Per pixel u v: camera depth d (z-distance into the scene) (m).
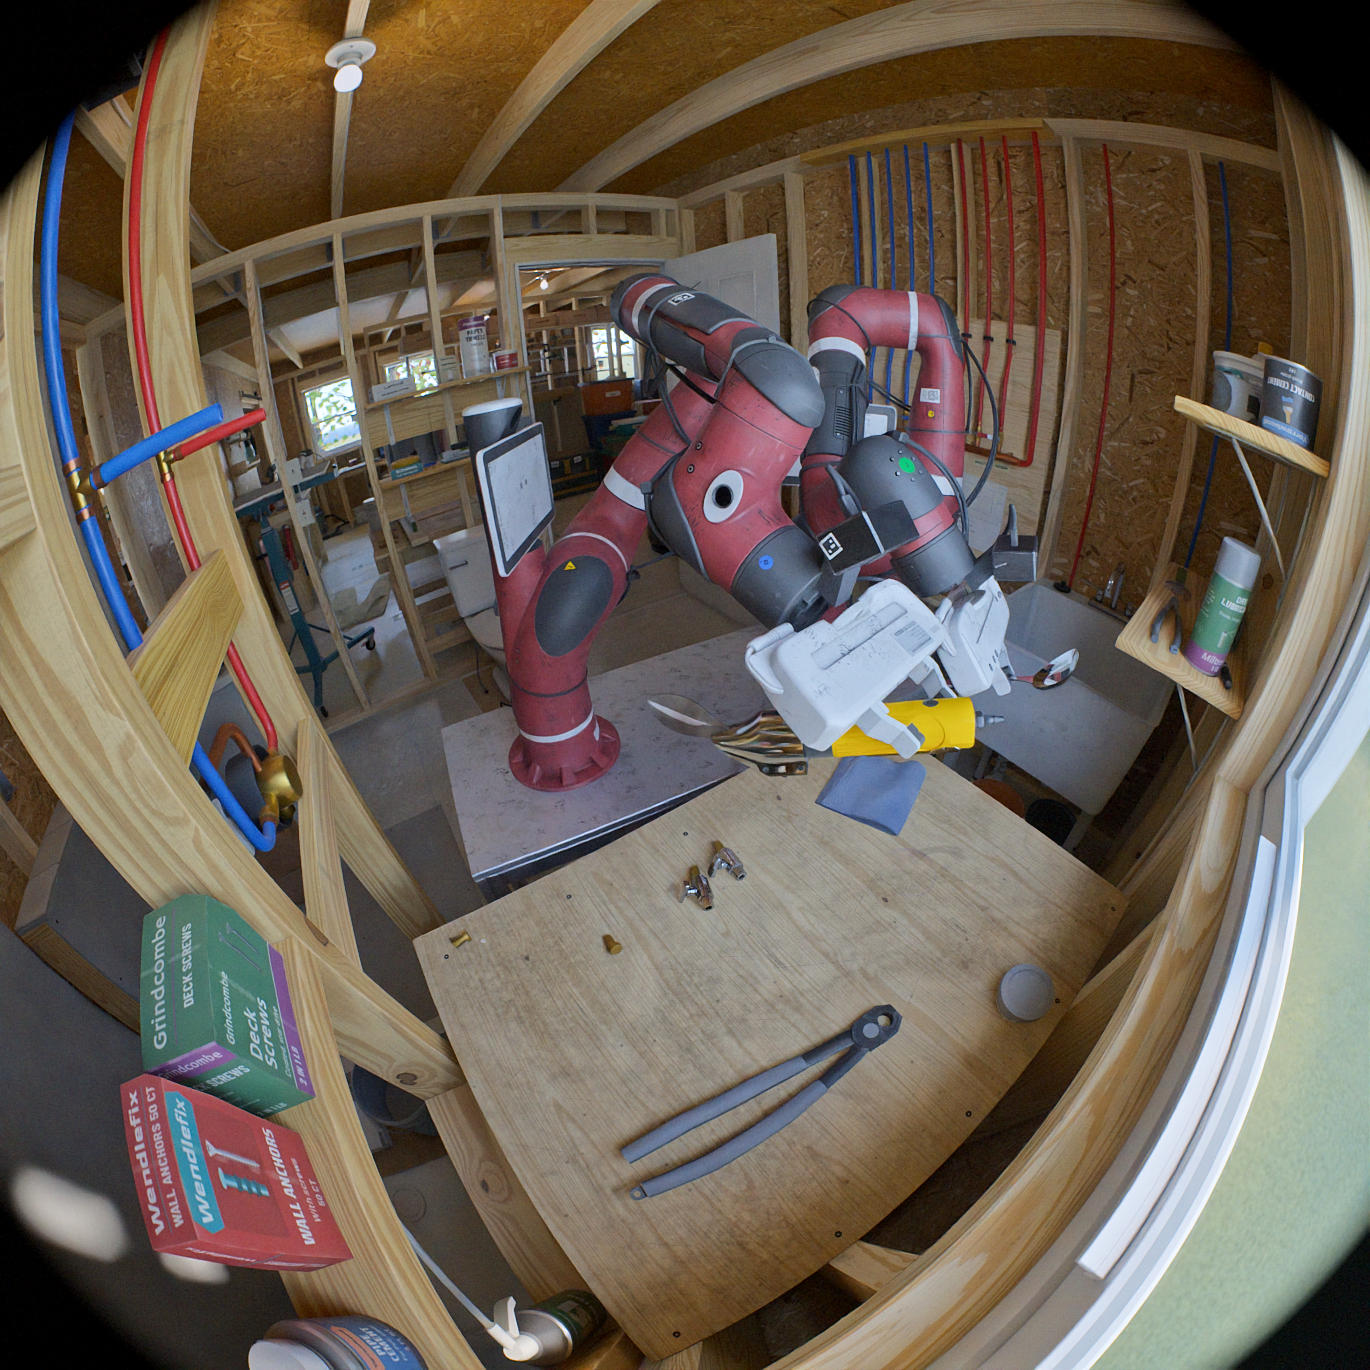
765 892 0.658
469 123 0.960
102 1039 0.443
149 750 0.192
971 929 0.576
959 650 0.471
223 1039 0.155
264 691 0.579
